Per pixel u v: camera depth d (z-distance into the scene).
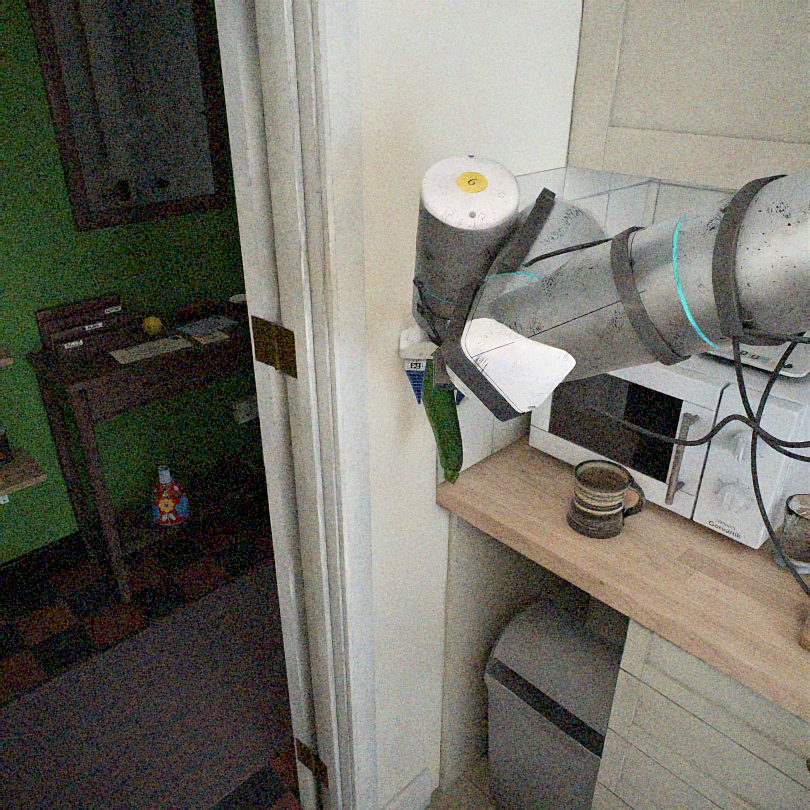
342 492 1.068
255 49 0.907
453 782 1.703
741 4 0.944
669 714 1.078
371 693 1.323
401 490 1.194
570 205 0.680
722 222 0.457
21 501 2.226
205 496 2.496
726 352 1.100
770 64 0.942
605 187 1.310
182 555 2.466
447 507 1.251
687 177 1.062
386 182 0.939
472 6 0.940
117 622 2.181
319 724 1.417
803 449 1.056
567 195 1.232
